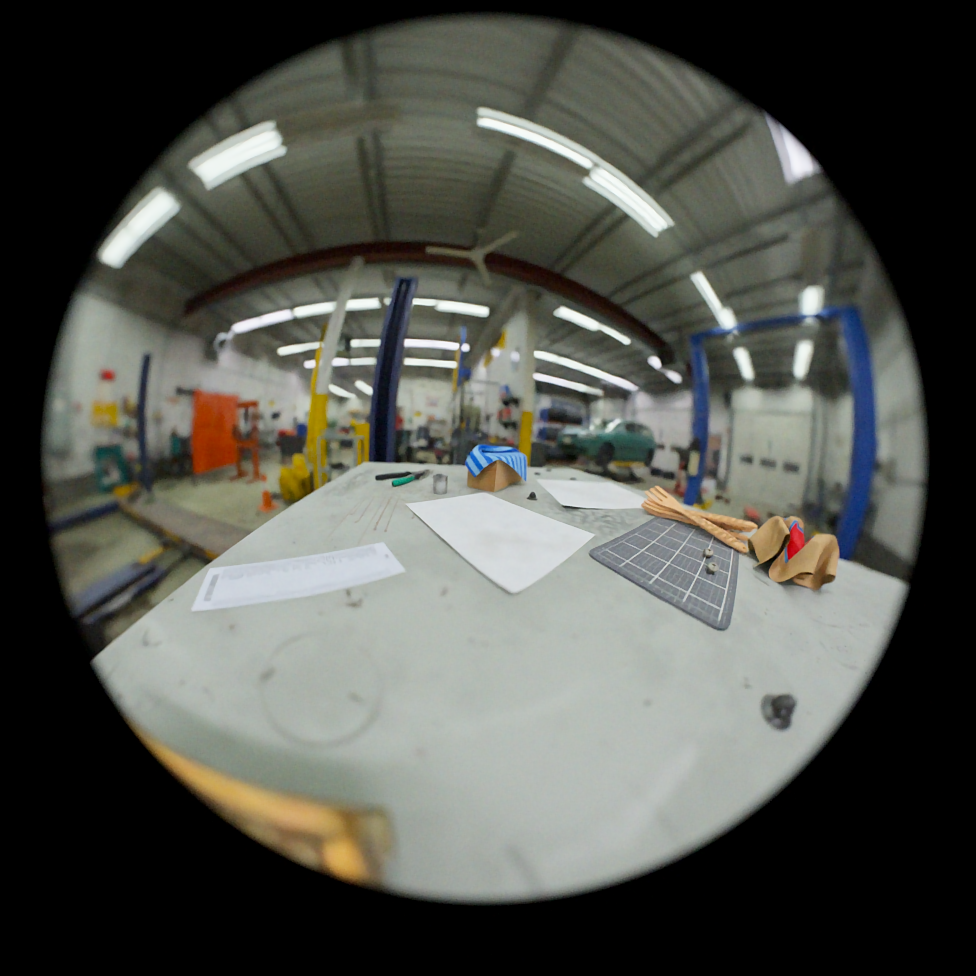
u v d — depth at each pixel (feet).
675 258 4.630
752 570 0.323
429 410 32.174
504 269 8.123
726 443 12.754
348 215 4.174
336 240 5.663
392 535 0.881
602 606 0.480
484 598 0.555
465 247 7.263
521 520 1.199
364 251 6.065
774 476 6.536
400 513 1.147
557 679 0.259
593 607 0.484
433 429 32.387
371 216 4.126
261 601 0.262
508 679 0.272
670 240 3.767
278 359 16.428
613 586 0.569
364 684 0.200
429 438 31.714
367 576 0.562
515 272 8.287
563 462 26.708
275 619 0.242
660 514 1.172
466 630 0.420
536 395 36.440
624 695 0.171
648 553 0.732
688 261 4.323
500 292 13.641
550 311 15.489
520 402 11.772
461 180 3.534
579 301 10.291
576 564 0.741
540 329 19.557
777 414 5.967
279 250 4.122
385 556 0.702
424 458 24.293
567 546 0.891
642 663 0.235
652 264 6.083
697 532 0.831
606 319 11.184
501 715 0.183
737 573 0.359
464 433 15.429
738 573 0.362
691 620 0.292
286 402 20.451
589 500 1.644
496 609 0.508
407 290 4.079
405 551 0.770
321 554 0.594
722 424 13.208
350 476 1.804
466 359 31.959
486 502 1.491
